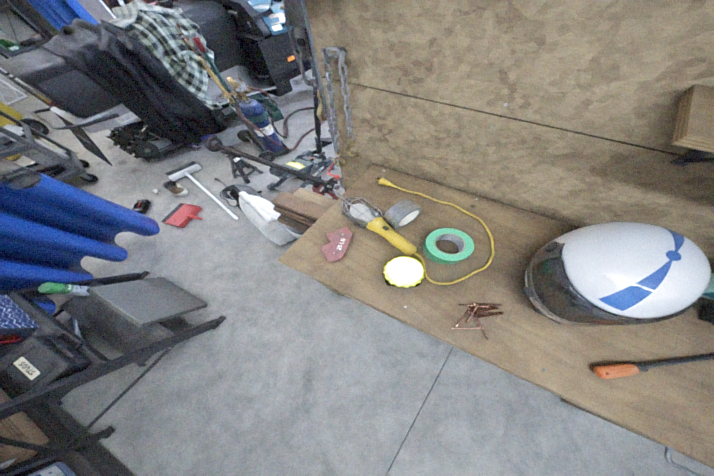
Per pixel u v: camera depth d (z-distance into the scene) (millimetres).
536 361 554
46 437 1108
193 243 1762
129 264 1696
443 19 426
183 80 1790
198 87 1849
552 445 1116
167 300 1403
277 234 1526
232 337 1418
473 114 560
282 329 1429
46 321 1039
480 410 1193
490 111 536
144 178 2129
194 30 1684
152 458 1153
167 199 1991
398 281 561
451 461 1103
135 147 1914
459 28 427
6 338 919
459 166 728
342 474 1096
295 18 572
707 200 504
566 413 1173
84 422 1238
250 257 1683
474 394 1227
